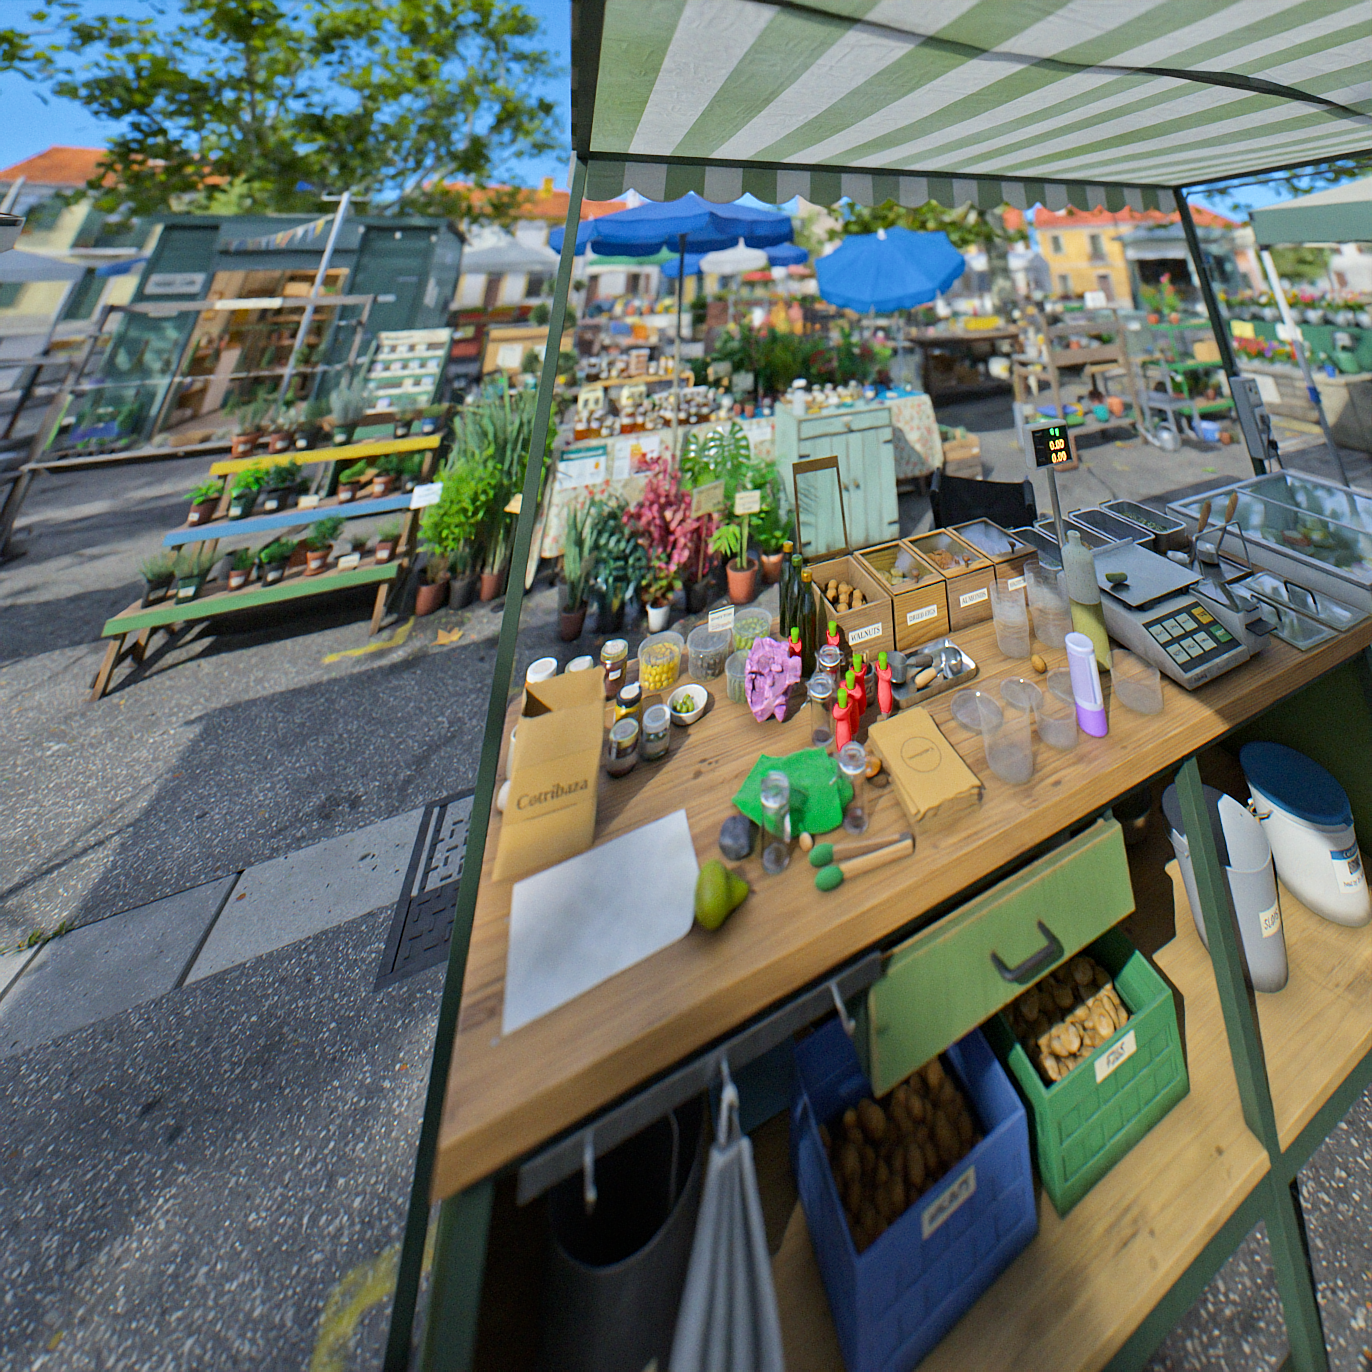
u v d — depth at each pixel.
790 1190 0.931
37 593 3.279
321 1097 1.234
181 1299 0.994
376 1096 1.234
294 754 2.126
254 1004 1.396
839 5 0.868
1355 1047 1.082
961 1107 0.986
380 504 3.155
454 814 1.877
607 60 1.121
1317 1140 1.000
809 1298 0.833
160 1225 1.072
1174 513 2.040
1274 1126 0.977
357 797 1.944
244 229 7.176
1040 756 1.094
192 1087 1.255
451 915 1.582
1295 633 1.431
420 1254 0.964
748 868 0.903
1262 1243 1.023
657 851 0.932
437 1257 0.636
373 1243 1.046
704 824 0.977
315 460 3.279
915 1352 0.781
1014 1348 0.791
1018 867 1.063
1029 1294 0.832
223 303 4.447
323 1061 1.291
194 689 2.477
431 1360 0.612
